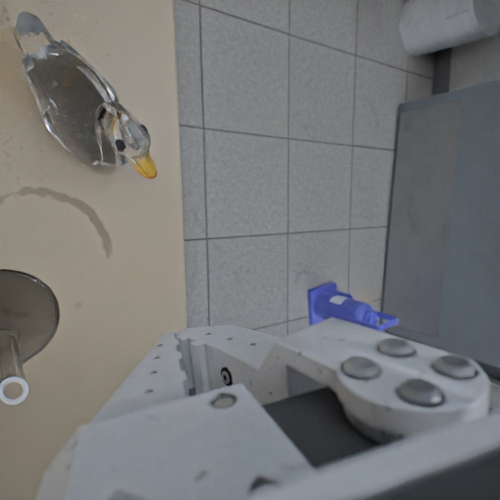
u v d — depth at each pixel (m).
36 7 0.183
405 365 0.062
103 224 0.211
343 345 0.071
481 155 1.237
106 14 0.201
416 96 1.545
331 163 1.316
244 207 1.130
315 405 0.066
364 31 1.335
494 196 1.208
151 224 0.226
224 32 1.033
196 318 1.079
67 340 0.207
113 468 0.050
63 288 0.203
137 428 0.058
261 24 1.096
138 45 0.211
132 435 0.057
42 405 0.204
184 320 0.246
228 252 1.115
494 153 1.206
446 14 1.290
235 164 1.096
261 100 1.123
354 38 1.311
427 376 0.059
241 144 1.100
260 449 0.051
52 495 0.050
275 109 1.156
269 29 1.113
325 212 1.327
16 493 0.202
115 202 0.213
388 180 1.505
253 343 0.102
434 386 0.053
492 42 1.408
